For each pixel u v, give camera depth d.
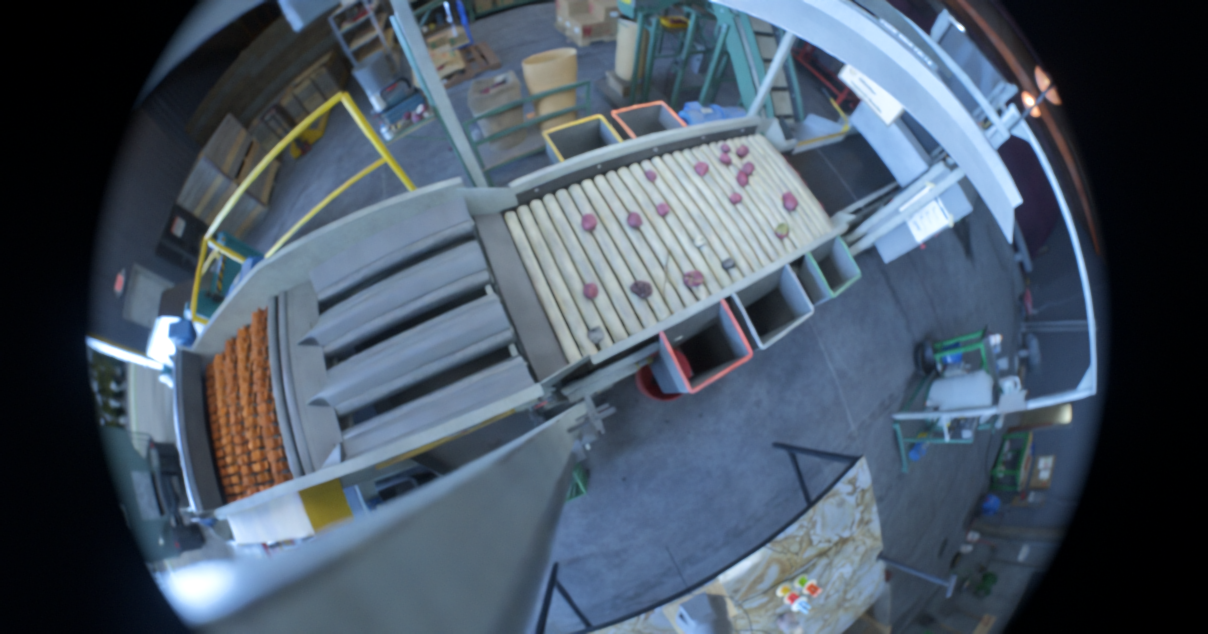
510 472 0.122
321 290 0.868
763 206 1.253
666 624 0.834
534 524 0.112
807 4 0.215
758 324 1.361
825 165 1.570
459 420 0.703
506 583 0.064
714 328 1.141
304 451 0.636
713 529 1.741
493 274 1.142
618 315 1.275
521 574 0.097
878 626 0.806
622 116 1.270
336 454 0.671
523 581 0.092
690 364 1.494
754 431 1.921
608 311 1.110
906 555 1.451
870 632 0.826
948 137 0.211
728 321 1.017
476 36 3.281
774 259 1.191
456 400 0.845
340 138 2.702
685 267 1.162
